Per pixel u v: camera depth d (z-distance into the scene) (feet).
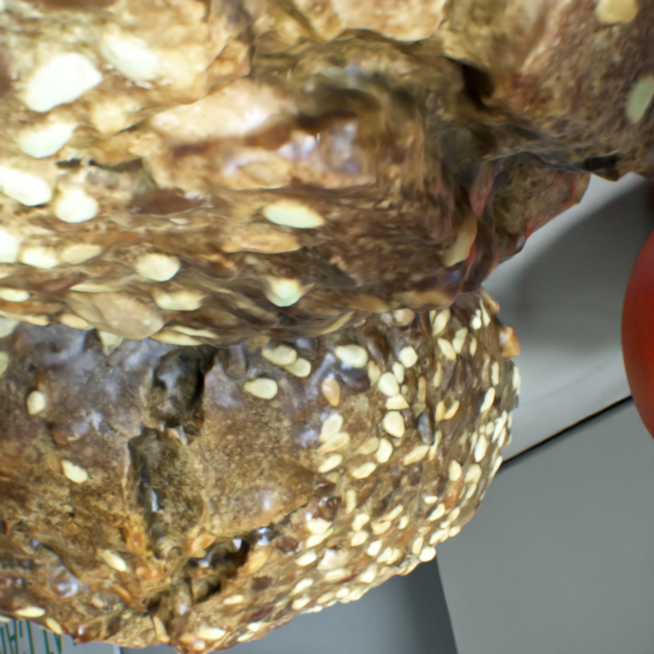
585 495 1.105
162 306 0.344
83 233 0.296
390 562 0.756
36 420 0.620
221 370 0.618
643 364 0.659
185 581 0.704
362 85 0.278
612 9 0.270
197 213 0.288
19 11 0.238
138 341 0.616
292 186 0.275
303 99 0.274
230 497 0.646
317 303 0.331
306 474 0.649
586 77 0.283
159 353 0.618
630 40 0.284
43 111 0.257
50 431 0.619
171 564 0.667
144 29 0.240
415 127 0.283
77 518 0.651
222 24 0.246
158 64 0.247
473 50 0.272
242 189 0.272
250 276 0.319
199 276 0.324
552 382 1.000
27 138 0.263
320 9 0.247
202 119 0.268
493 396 0.742
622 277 0.828
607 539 1.087
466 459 0.739
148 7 0.238
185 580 0.704
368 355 0.634
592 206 0.720
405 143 0.282
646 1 0.279
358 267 0.305
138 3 0.237
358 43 0.273
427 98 0.290
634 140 0.313
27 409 0.616
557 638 1.130
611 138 0.305
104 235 0.298
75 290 0.346
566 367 0.973
